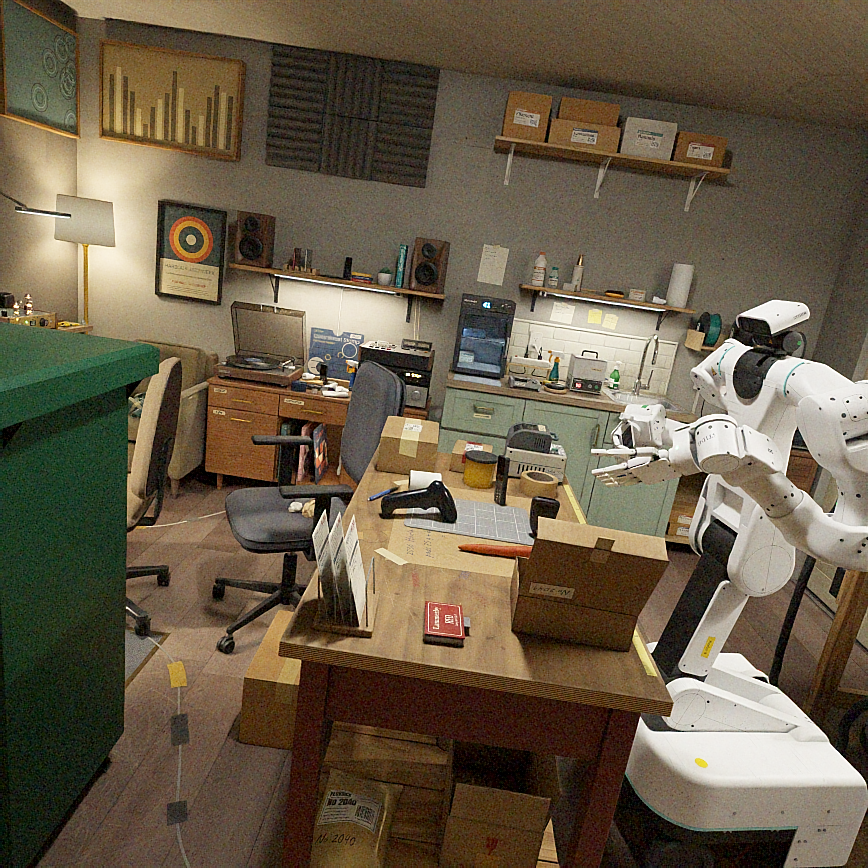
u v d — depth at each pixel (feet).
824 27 7.279
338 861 3.911
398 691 3.235
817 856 5.105
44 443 3.790
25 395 3.353
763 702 5.873
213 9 9.673
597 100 10.951
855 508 4.030
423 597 3.636
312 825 3.520
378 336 12.208
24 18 9.595
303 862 3.518
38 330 4.653
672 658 5.267
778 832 4.978
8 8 9.258
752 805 4.835
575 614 3.363
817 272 11.505
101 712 5.053
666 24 7.824
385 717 3.280
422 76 10.934
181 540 9.681
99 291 12.250
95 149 11.572
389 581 3.759
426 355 11.026
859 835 5.982
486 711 3.240
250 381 11.355
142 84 11.053
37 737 4.184
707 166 10.433
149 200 11.759
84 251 11.380
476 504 5.175
